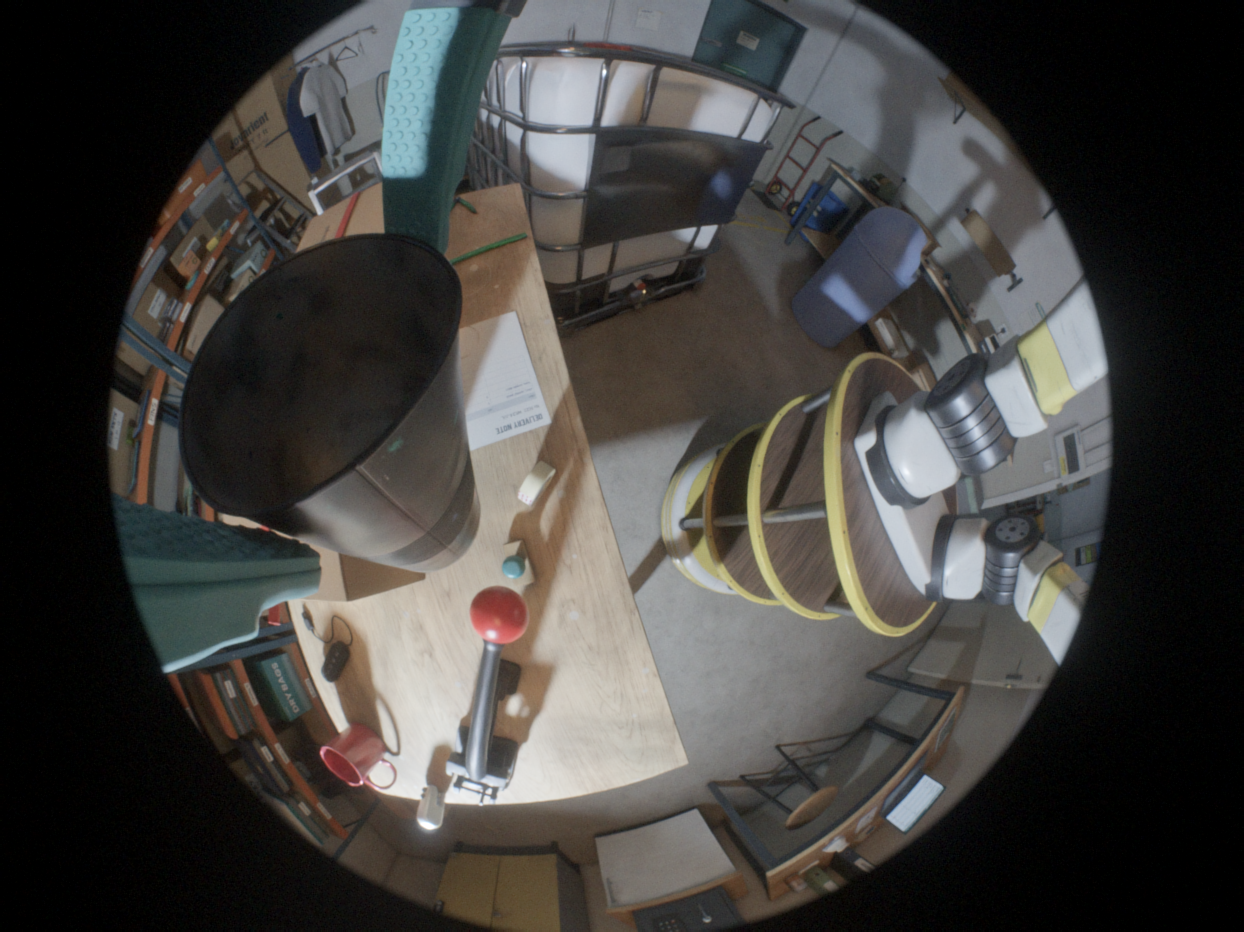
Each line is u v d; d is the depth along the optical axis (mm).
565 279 1050
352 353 112
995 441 147
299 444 99
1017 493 737
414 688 278
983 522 226
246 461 55
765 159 2090
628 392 1341
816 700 1004
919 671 951
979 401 159
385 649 289
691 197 847
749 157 711
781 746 902
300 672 594
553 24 615
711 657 1054
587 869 450
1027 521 132
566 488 399
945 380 226
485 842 494
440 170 55
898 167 942
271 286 52
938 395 225
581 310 1289
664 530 1104
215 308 453
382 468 54
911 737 524
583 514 393
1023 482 686
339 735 172
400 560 116
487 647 222
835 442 370
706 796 778
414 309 101
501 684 284
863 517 343
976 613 892
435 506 98
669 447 1295
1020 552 120
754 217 2044
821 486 598
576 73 339
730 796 775
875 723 858
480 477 386
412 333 114
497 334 449
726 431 1358
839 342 1609
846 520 337
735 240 1848
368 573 215
